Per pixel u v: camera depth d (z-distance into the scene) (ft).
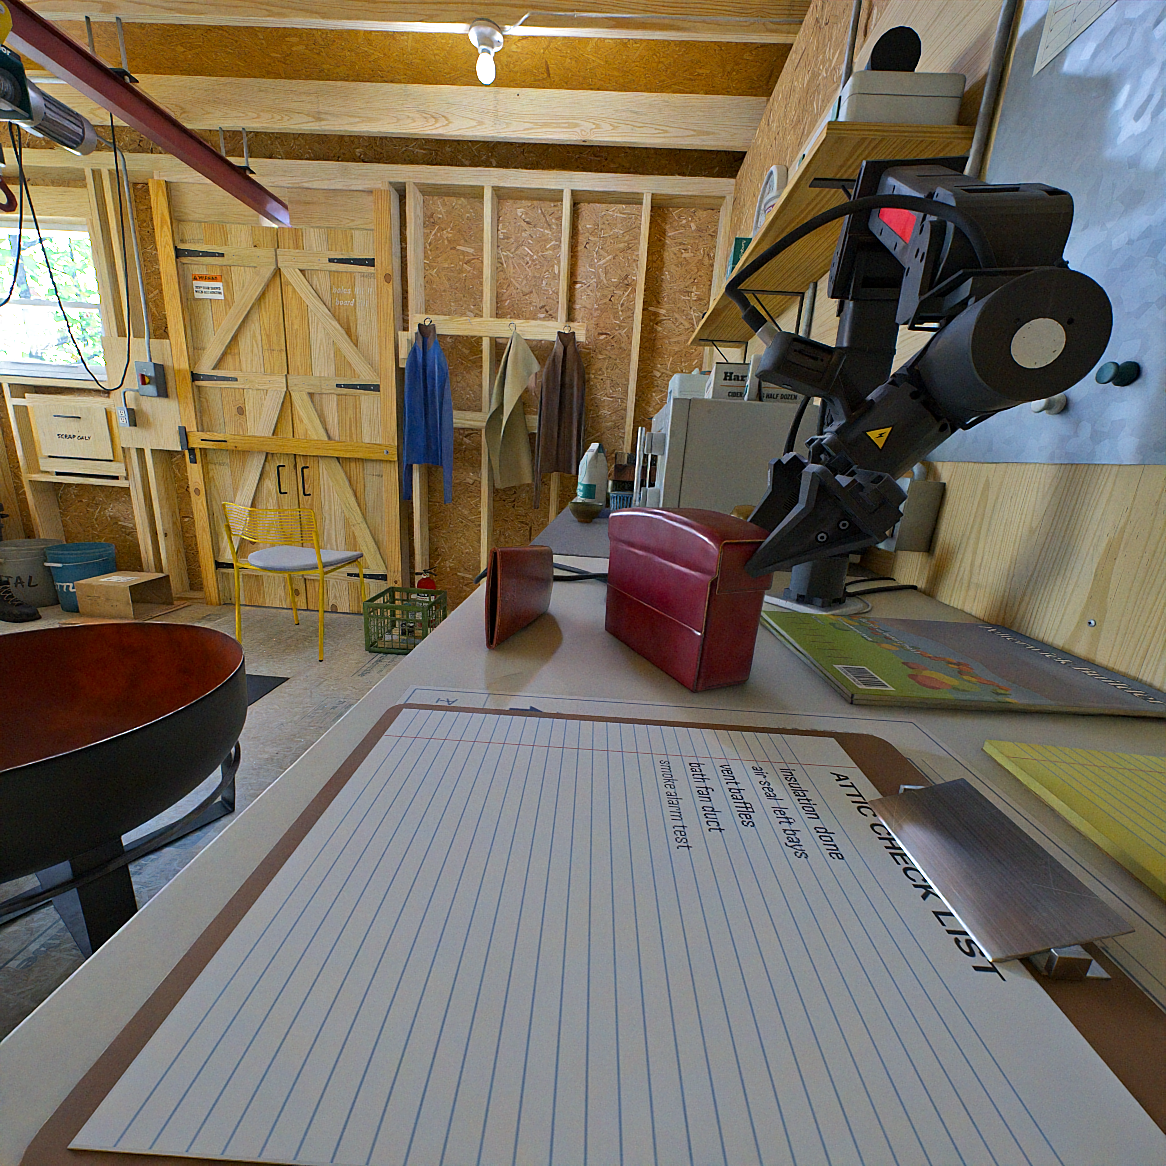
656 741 0.988
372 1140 0.398
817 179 2.680
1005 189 1.045
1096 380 1.569
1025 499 1.898
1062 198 0.942
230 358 9.385
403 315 9.376
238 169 7.727
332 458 9.675
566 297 8.790
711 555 1.138
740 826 0.771
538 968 0.539
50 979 3.290
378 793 0.791
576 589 2.111
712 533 1.148
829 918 0.623
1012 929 0.601
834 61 4.268
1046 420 1.819
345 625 9.870
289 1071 0.438
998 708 1.242
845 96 2.386
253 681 7.378
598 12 5.424
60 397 9.600
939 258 1.017
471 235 8.981
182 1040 0.455
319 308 9.015
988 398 0.888
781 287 4.350
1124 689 1.346
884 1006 0.524
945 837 0.740
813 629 1.680
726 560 1.130
